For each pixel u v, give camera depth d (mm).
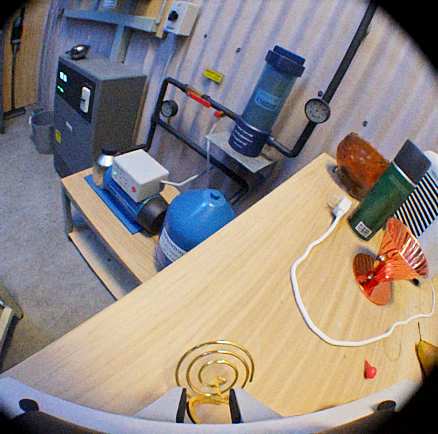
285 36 564
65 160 1273
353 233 392
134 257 810
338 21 432
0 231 1055
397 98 435
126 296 207
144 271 787
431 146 415
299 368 200
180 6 635
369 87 478
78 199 891
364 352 228
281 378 189
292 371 197
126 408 139
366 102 507
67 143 1174
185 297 224
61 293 997
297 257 306
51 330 863
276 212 356
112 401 140
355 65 477
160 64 901
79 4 986
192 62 813
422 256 273
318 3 433
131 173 740
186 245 626
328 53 508
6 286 892
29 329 818
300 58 498
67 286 1032
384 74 434
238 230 306
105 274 1080
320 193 447
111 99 896
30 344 776
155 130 1083
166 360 178
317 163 547
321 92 591
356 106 530
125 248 821
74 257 1145
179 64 855
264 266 279
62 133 1180
